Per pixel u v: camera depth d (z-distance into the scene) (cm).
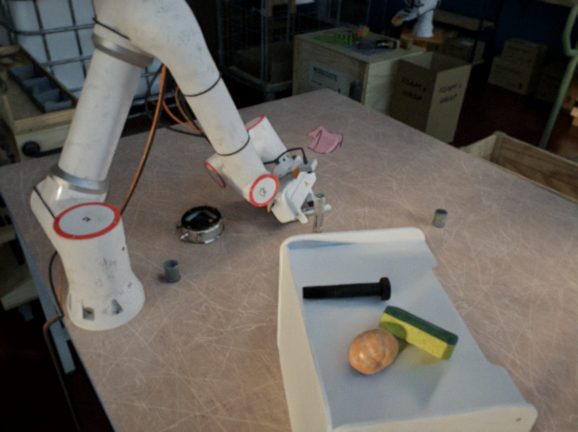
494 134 213.4
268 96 347.9
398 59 362.1
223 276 109.2
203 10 715.3
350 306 67.6
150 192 136.8
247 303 102.5
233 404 82.9
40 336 209.2
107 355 90.4
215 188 139.6
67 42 341.5
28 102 194.4
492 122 413.3
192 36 81.9
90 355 90.3
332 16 697.4
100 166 96.6
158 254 114.7
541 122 416.5
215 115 91.9
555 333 98.6
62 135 184.2
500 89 480.4
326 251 77.4
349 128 176.4
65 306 100.2
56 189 94.8
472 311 102.8
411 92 353.0
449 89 345.9
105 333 94.7
